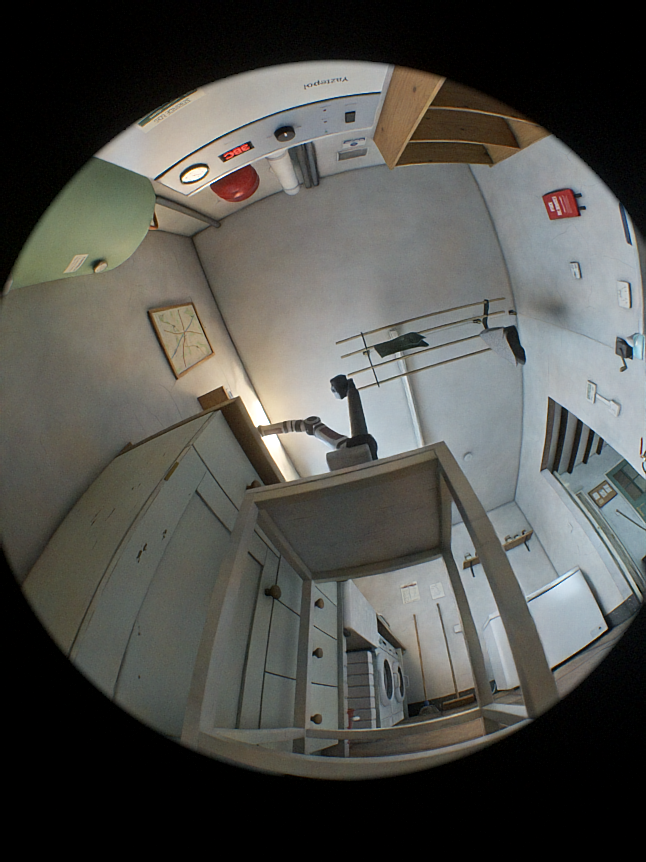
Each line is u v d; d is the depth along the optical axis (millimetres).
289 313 1990
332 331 2065
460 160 909
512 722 86
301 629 526
